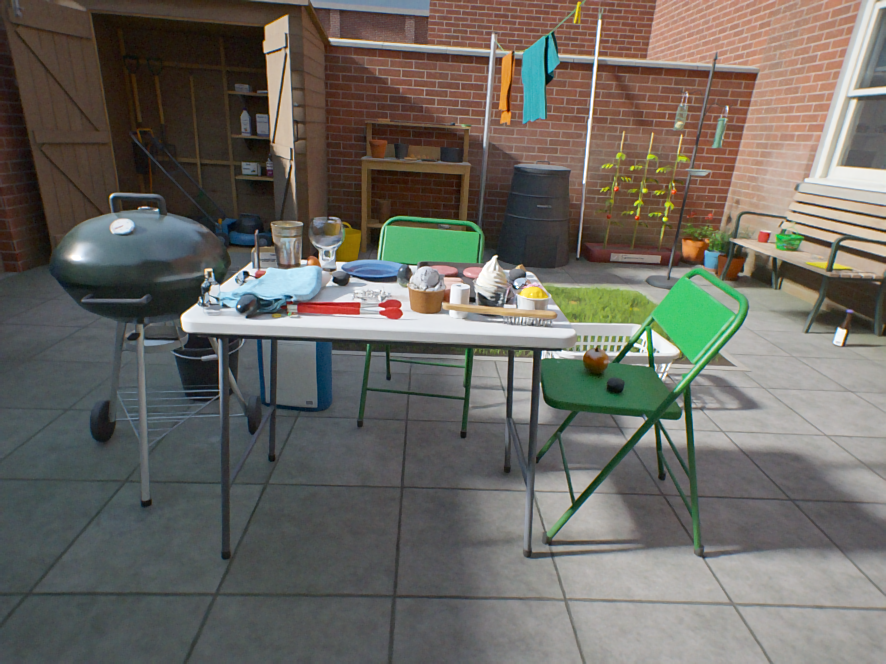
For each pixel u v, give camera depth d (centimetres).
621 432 225.4
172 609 133.1
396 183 541.3
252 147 519.2
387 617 134.1
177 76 496.2
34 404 219.9
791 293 456.8
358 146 528.0
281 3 394.9
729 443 222.4
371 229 556.5
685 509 180.6
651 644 131.7
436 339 121.3
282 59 368.3
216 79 498.0
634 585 148.5
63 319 308.5
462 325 124.4
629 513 176.8
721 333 135.8
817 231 412.2
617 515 175.5
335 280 148.2
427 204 549.5
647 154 540.0
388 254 224.3
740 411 250.0
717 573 154.7
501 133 528.3
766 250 410.2
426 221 226.0
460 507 174.4
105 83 465.3
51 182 386.7
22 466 182.3
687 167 545.8
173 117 507.9
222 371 128.7
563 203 492.9
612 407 149.5
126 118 499.0
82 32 392.9
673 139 535.9
